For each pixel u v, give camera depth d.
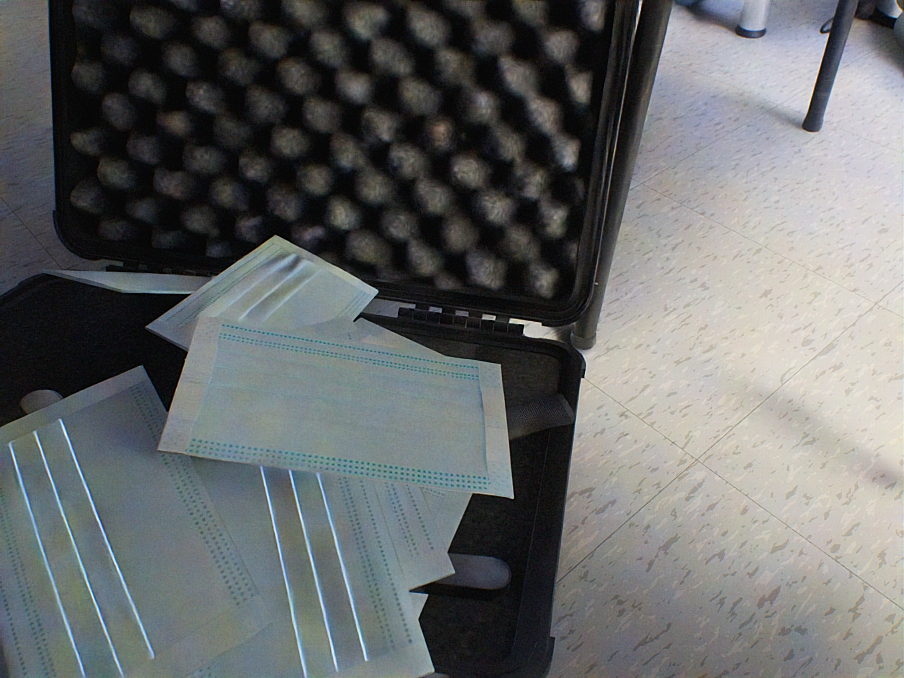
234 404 0.394
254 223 0.650
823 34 1.292
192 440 0.373
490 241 0.640
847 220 0.919
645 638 0.555
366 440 0.401
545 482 0.469
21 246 0.883
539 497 0.457
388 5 0.596
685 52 1.248
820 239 0.893
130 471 0.383
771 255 0.872
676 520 0.625
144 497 0.373
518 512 0.446
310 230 0.644
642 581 0.587
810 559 0.601
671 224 0.915
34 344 0.577
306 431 0.395
